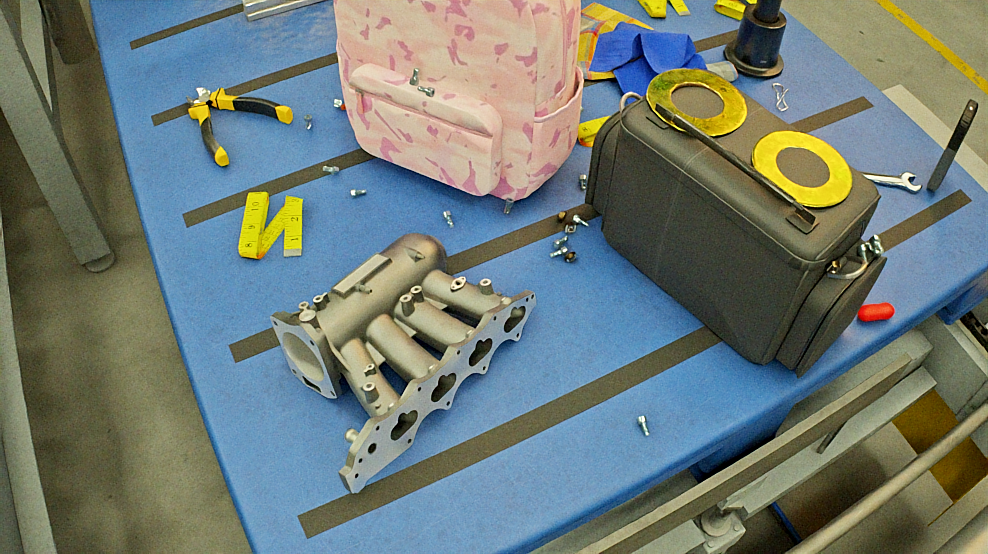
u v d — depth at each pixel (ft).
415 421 2.311
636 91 3.363
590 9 3.808
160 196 3.015
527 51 2.435
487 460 2.366
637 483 2.343
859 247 2.291
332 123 3.270
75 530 4.578
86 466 4.860
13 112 4.517
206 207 2.976
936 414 4.405
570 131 2.799
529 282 2.776
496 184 2.861
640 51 3.424
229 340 2.611
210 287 2.745
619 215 2.700
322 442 2.392
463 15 2.429
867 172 3.125
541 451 2.386
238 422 2.425
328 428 2.422
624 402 2.491
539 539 2.245
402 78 2.718
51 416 5.075
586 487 2.314
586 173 3.105
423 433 2.418
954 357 3.340
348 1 2.633
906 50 7.905
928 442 4.539
